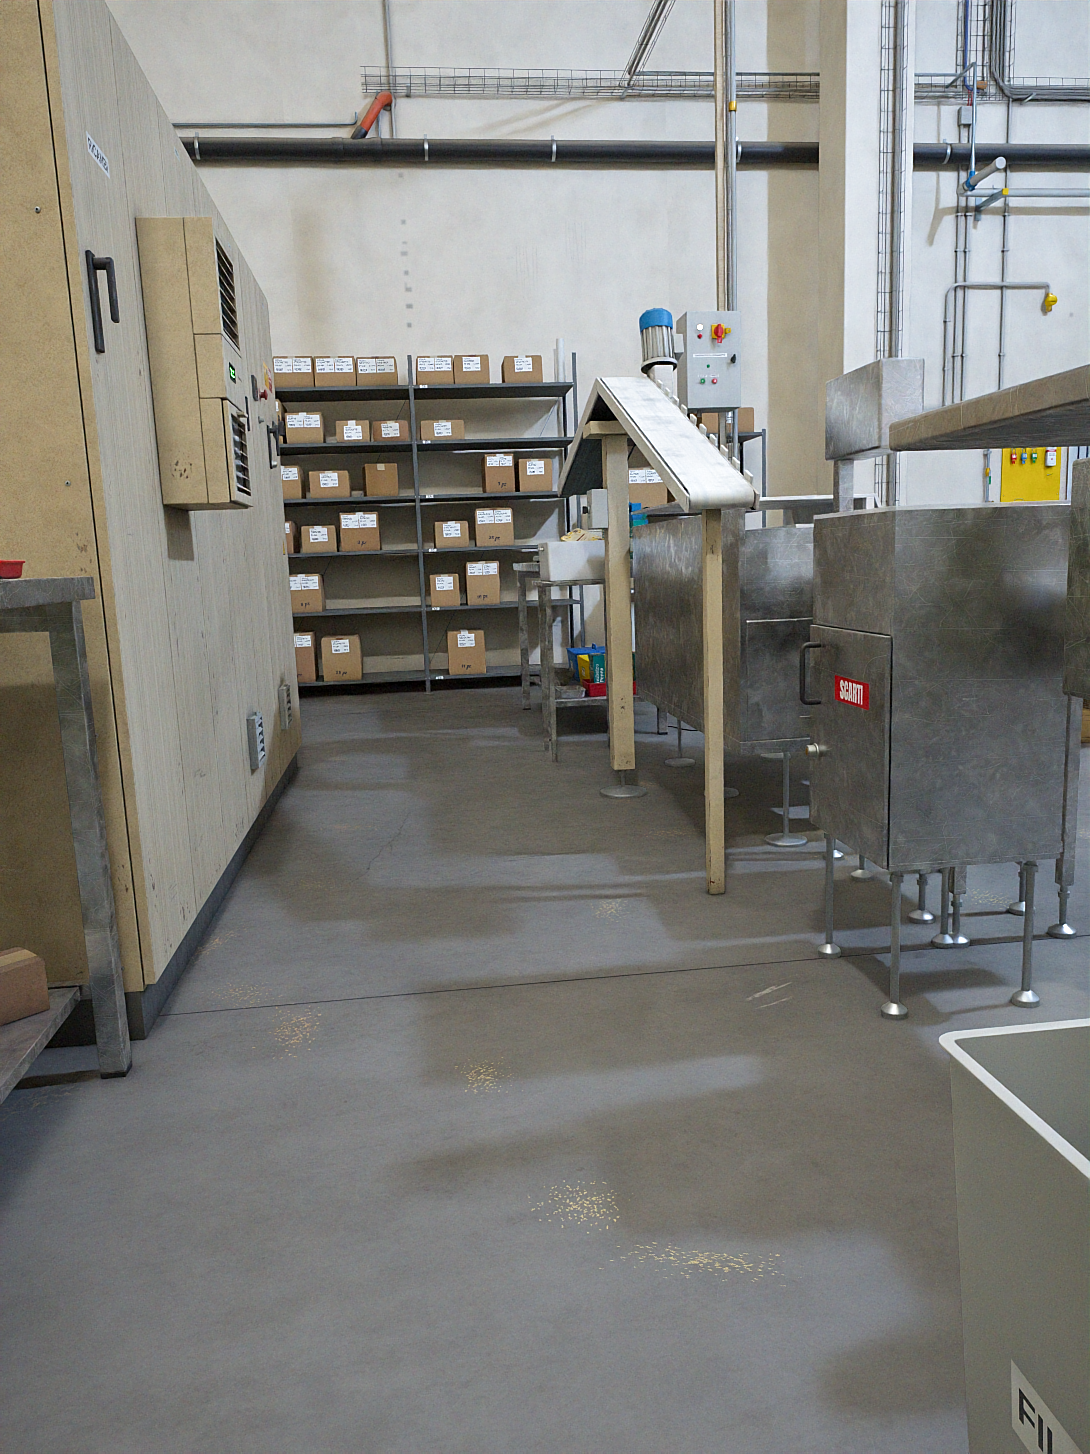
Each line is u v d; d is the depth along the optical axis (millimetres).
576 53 7244
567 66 7250
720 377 5079
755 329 7700
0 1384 1178
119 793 1954
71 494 1860
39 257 1792
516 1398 1130
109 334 1963
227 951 2492
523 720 5897
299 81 7056
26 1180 1576
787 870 2952
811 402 7838
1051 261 7893
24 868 1955
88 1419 1124
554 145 7165
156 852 2084
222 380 2280
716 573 2629
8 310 1800
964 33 7539
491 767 4590
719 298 5242
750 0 7330
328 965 2380
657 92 7351
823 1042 1917
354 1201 1492
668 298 7587
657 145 7252
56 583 1618
